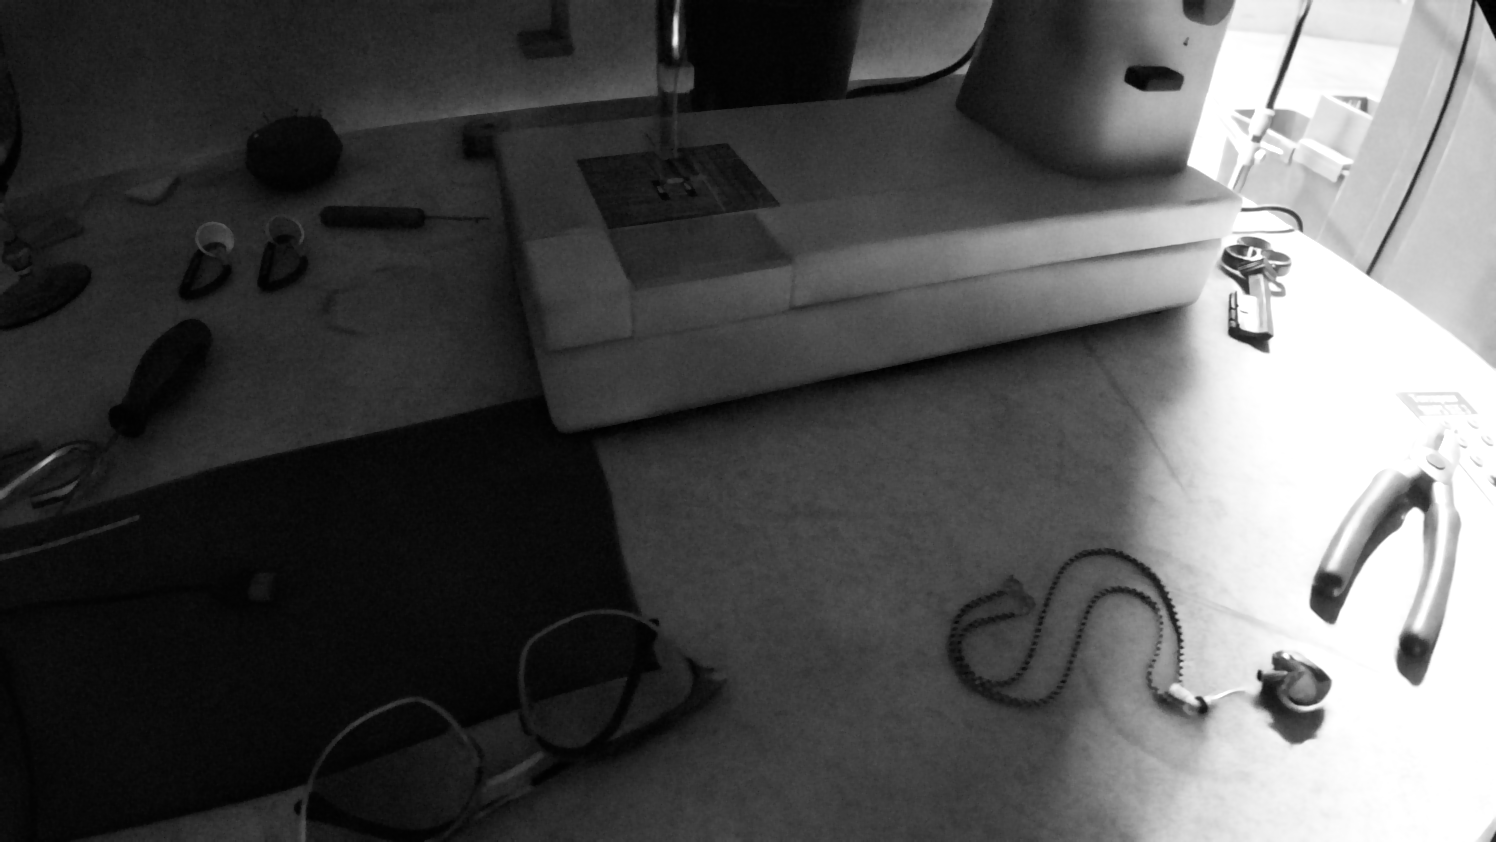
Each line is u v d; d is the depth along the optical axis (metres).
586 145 0.395
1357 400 0.387
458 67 0.661
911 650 0.266
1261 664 0.262
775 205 0.348
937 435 0.352
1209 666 0.262
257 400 0.354
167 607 0.263
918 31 0.794
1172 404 0.376
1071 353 0.406
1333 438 0.361
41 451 0.321
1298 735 0.241
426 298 0.424
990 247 0.347
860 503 0.318
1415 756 0.232
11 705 0.220
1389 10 5.127
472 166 0.563
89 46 0.533
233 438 0.333
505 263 0.456
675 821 0.219
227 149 0.628
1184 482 0.334
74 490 0.285
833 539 0.302
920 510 0.316
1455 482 0.339
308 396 0.357
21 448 0.312
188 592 0.269
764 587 0.284
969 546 0.302
